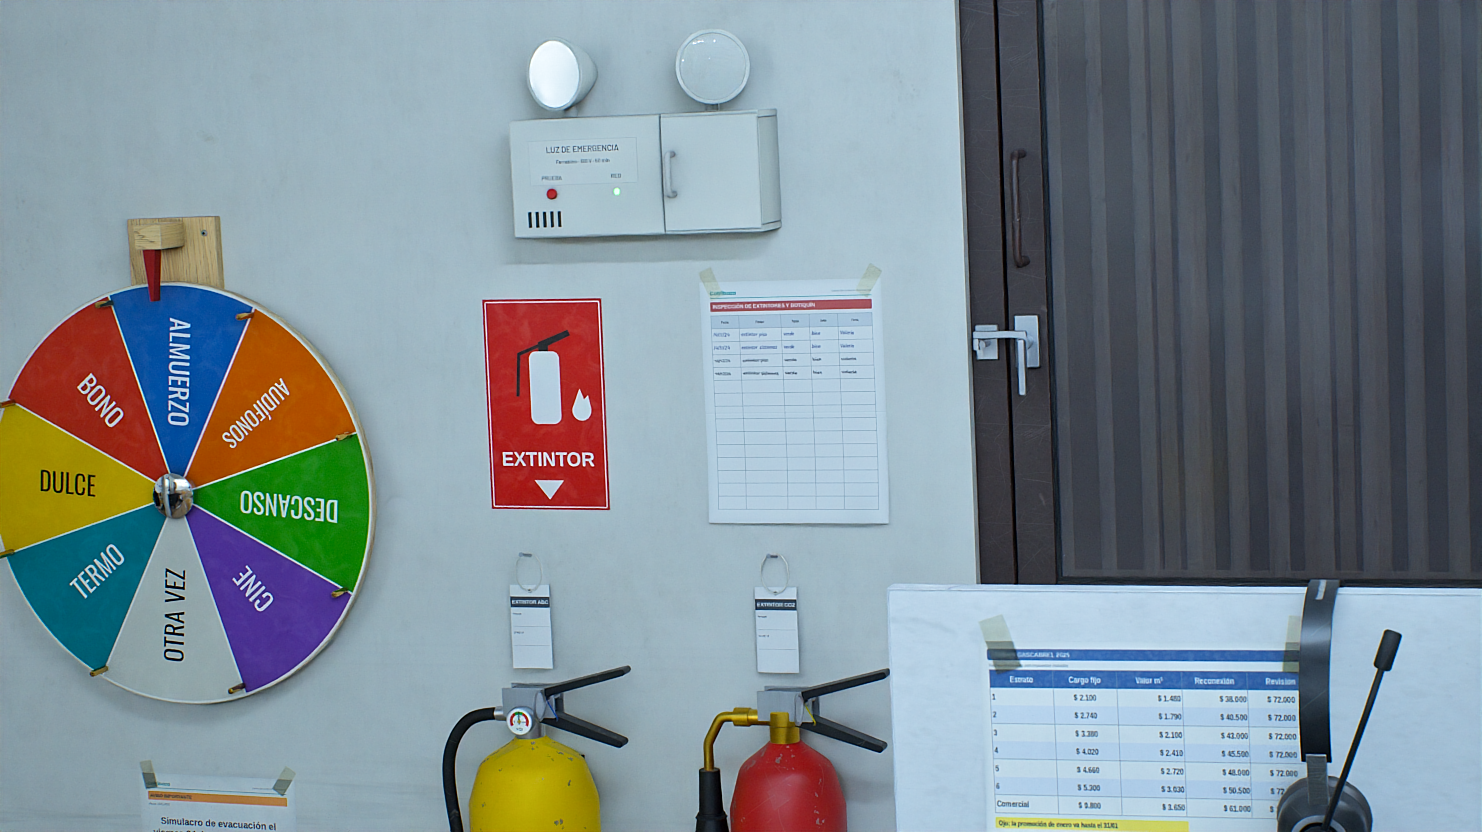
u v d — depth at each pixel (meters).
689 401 3.398
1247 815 1.824
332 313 3.522
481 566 3.503
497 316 3.455
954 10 3.247
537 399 3.453
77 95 3.591
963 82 3.274
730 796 3.442
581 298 3.421
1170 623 1.826
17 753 3.731
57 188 3.615
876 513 3.337
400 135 3.467
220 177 3.546
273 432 3.515
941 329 3.296
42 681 3.707
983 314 3.299
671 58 3.354
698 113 3.274
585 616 3.470
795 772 3.265
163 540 3.579
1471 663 1.773
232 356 3.520
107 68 3.574
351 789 3.592
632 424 3.422
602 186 3.318
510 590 3.483
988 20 3.257
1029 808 1.867
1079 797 1.856
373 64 3.467
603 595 3.460
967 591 1.864
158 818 3.679
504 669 3.510
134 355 3.560
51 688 3.704
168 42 3.545
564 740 3.498
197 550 3.566
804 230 3.330
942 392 3.304
